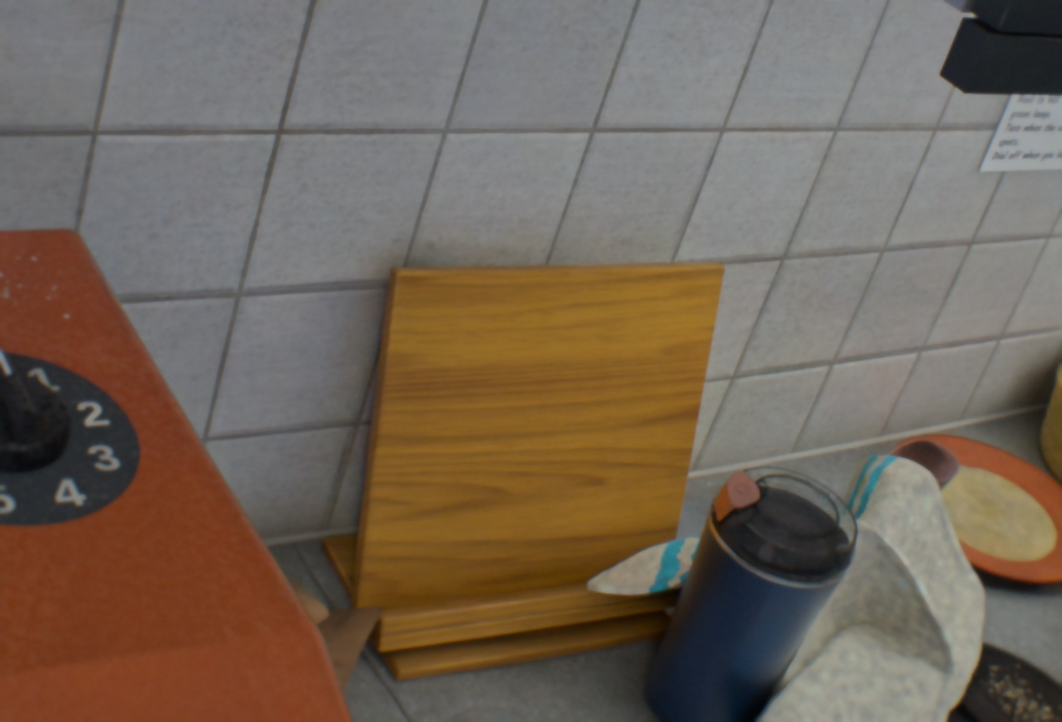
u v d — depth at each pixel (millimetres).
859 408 1410
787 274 1251
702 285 1115
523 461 1068
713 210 1164
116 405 577
